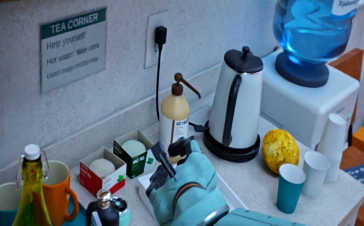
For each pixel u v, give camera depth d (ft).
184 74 5.426
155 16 4.740
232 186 4.664
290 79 5.818
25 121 4.005
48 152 4.232
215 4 5.444
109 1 4.264
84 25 4.125
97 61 4.366
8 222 3.550
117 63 4.580
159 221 2.623
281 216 4.458
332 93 5.771
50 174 4.025
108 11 4.292
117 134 4.829
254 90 4.777
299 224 1.739
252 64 4.762
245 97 4.763
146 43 4.778
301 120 5.613
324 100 5.620
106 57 4.449
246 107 4.799
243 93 4.748
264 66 6.031
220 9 5.547
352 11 5.451
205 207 2.129
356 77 8.040
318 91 5.758
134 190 4.421
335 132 4.768
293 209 4.490
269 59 6.194
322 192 4.803
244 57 4.832
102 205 3.581
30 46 3.812
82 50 4.196
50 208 3.842
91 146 4.606
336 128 4.756
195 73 5.579
